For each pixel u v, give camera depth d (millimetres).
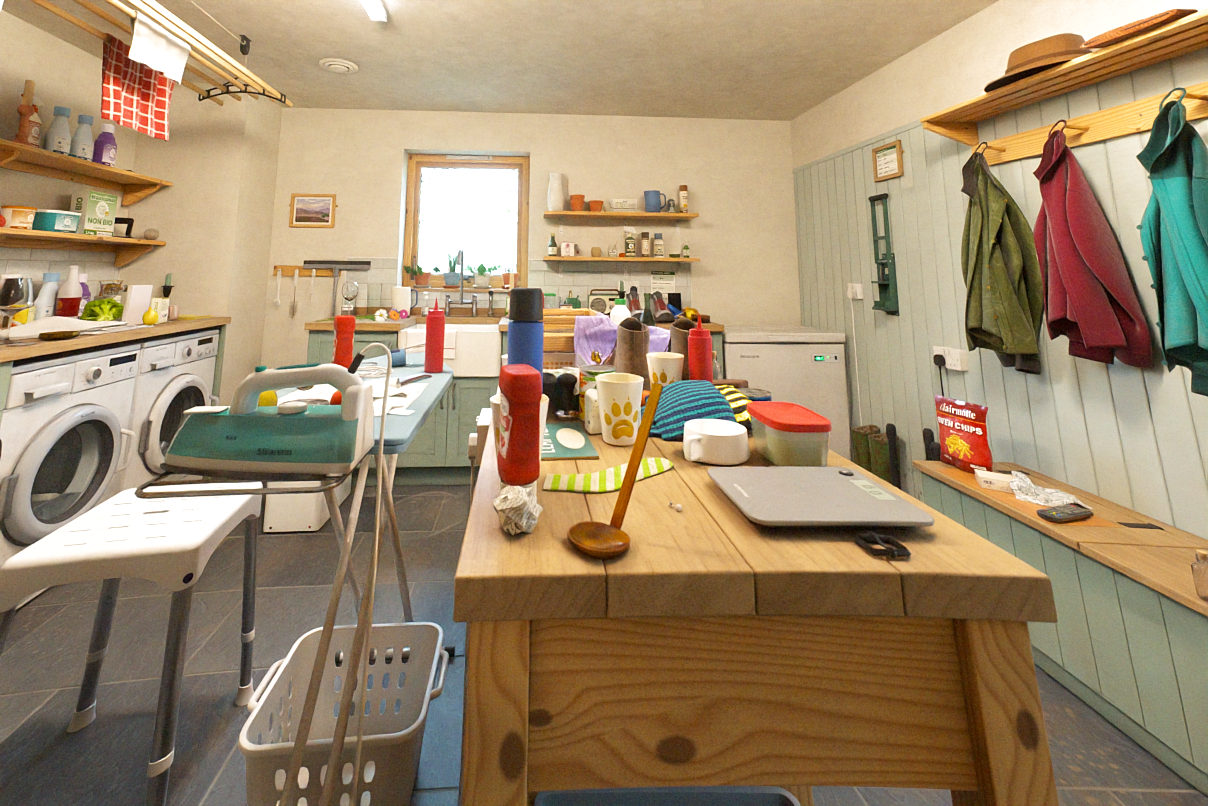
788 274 3789
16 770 1369
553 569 530
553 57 2857
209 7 2351
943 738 550
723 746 537
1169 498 1685
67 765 1372
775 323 3736
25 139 2304
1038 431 2051
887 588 537
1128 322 1707
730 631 551
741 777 534
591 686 537
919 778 544
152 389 2530
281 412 783
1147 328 1664
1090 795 1330
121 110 2032
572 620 544
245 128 3266
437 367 1488
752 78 3118
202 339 2892
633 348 1315
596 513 655
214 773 1325
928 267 2579
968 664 550
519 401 671
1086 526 1628
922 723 550
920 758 546
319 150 3727
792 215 3851
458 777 1293
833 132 3390
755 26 2471
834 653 554
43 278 2530
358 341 3015
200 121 3251
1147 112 1710
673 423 973
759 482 712
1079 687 1610
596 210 3638
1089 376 1879
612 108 3714
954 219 2430
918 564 555
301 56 2868
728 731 539
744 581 530
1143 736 1467
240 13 2400
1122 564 1433
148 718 1485
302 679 1382
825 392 3108
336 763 1046
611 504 682
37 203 2598
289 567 2161
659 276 3735
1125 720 1504
